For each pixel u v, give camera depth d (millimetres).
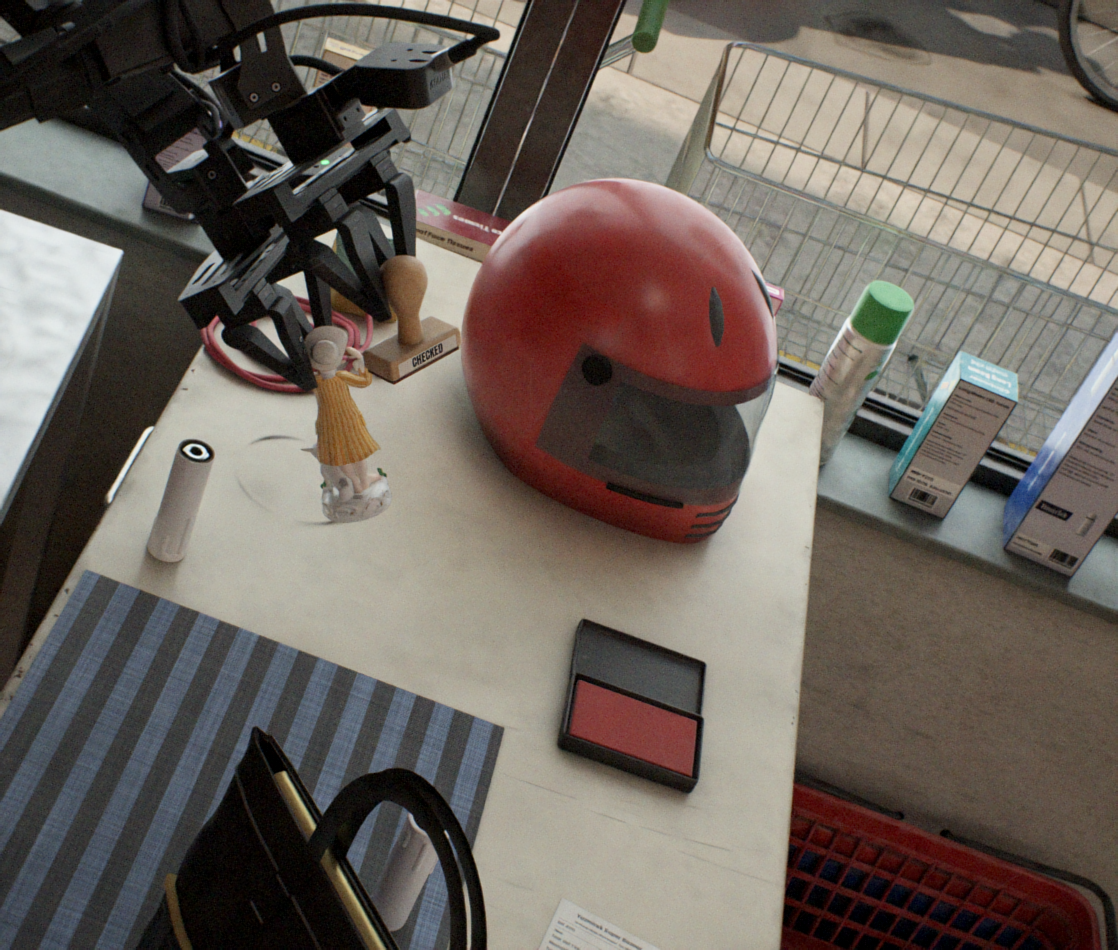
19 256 1803
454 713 1449
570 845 1393
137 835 1265
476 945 934
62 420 1955
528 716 1477
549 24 1930
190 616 1429
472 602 1552
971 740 2244
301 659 1436
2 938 1173
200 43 1142
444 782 1393
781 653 1639
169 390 2128
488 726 1451
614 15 1915
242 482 1564
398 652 1480
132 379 2127
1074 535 2055
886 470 2120
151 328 2083
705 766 1503
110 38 1121
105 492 2226
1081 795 2267
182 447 1420
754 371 1622
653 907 1376
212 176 1311
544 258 1612
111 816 1269
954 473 2048
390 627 1497
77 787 1277
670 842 1429
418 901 1304
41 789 1266
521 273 1625
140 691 1358
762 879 1434
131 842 1259
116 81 1141
